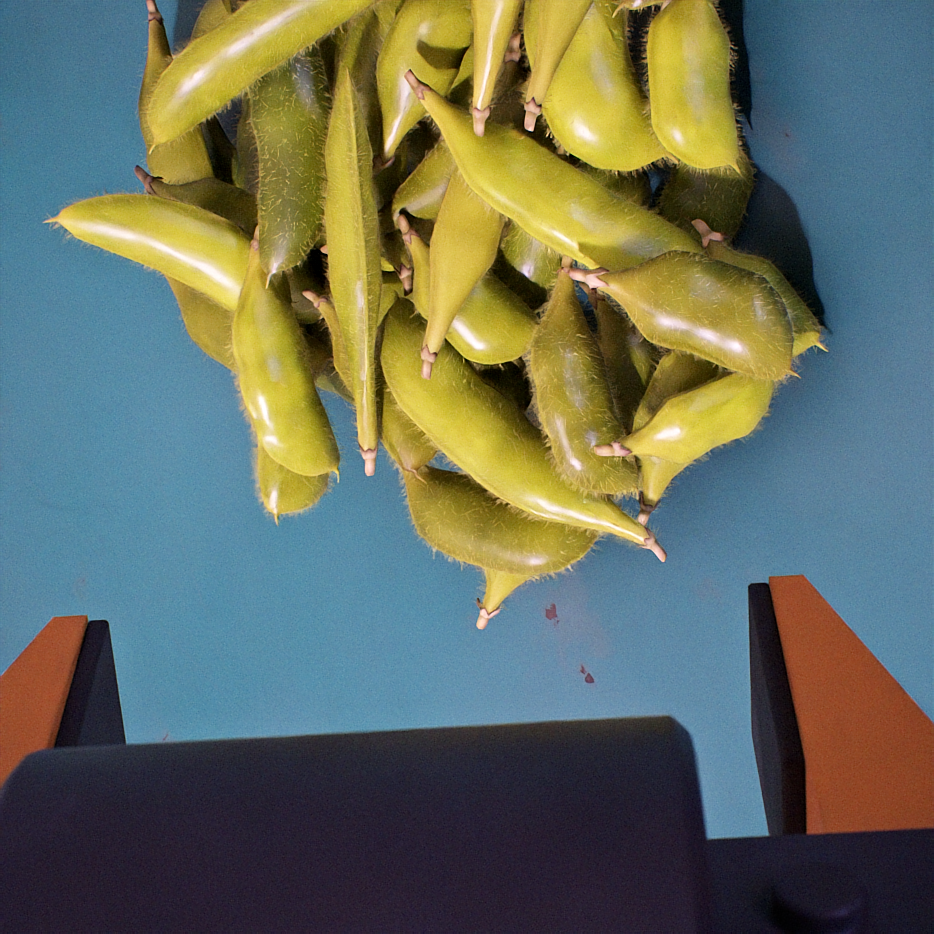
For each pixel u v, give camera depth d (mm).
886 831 177
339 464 409
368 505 441
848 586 389
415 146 410
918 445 378
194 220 401
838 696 229
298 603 454
